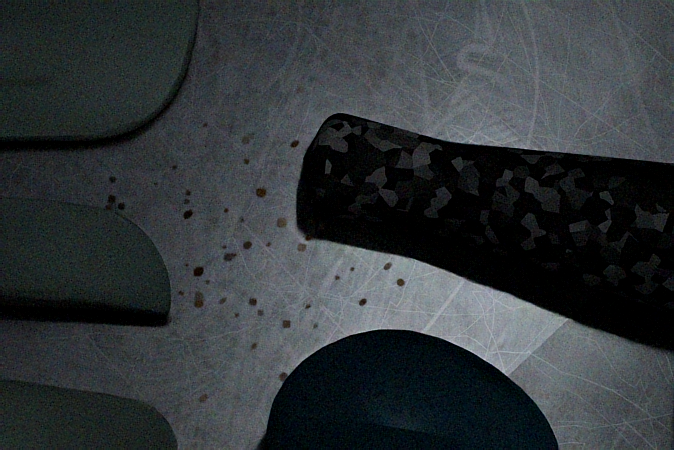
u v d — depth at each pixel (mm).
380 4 533
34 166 510
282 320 503
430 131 523
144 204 510
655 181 484
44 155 512
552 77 531
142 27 517
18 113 506
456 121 525
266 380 498
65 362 495
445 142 497
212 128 518
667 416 504
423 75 528
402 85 526
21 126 506
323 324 504
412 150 491
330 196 492
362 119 499
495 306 509
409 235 513
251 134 518
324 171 489
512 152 494
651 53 536
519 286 512
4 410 474
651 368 508
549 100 529
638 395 505
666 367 508
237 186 513
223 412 494
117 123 509
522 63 531
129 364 496
